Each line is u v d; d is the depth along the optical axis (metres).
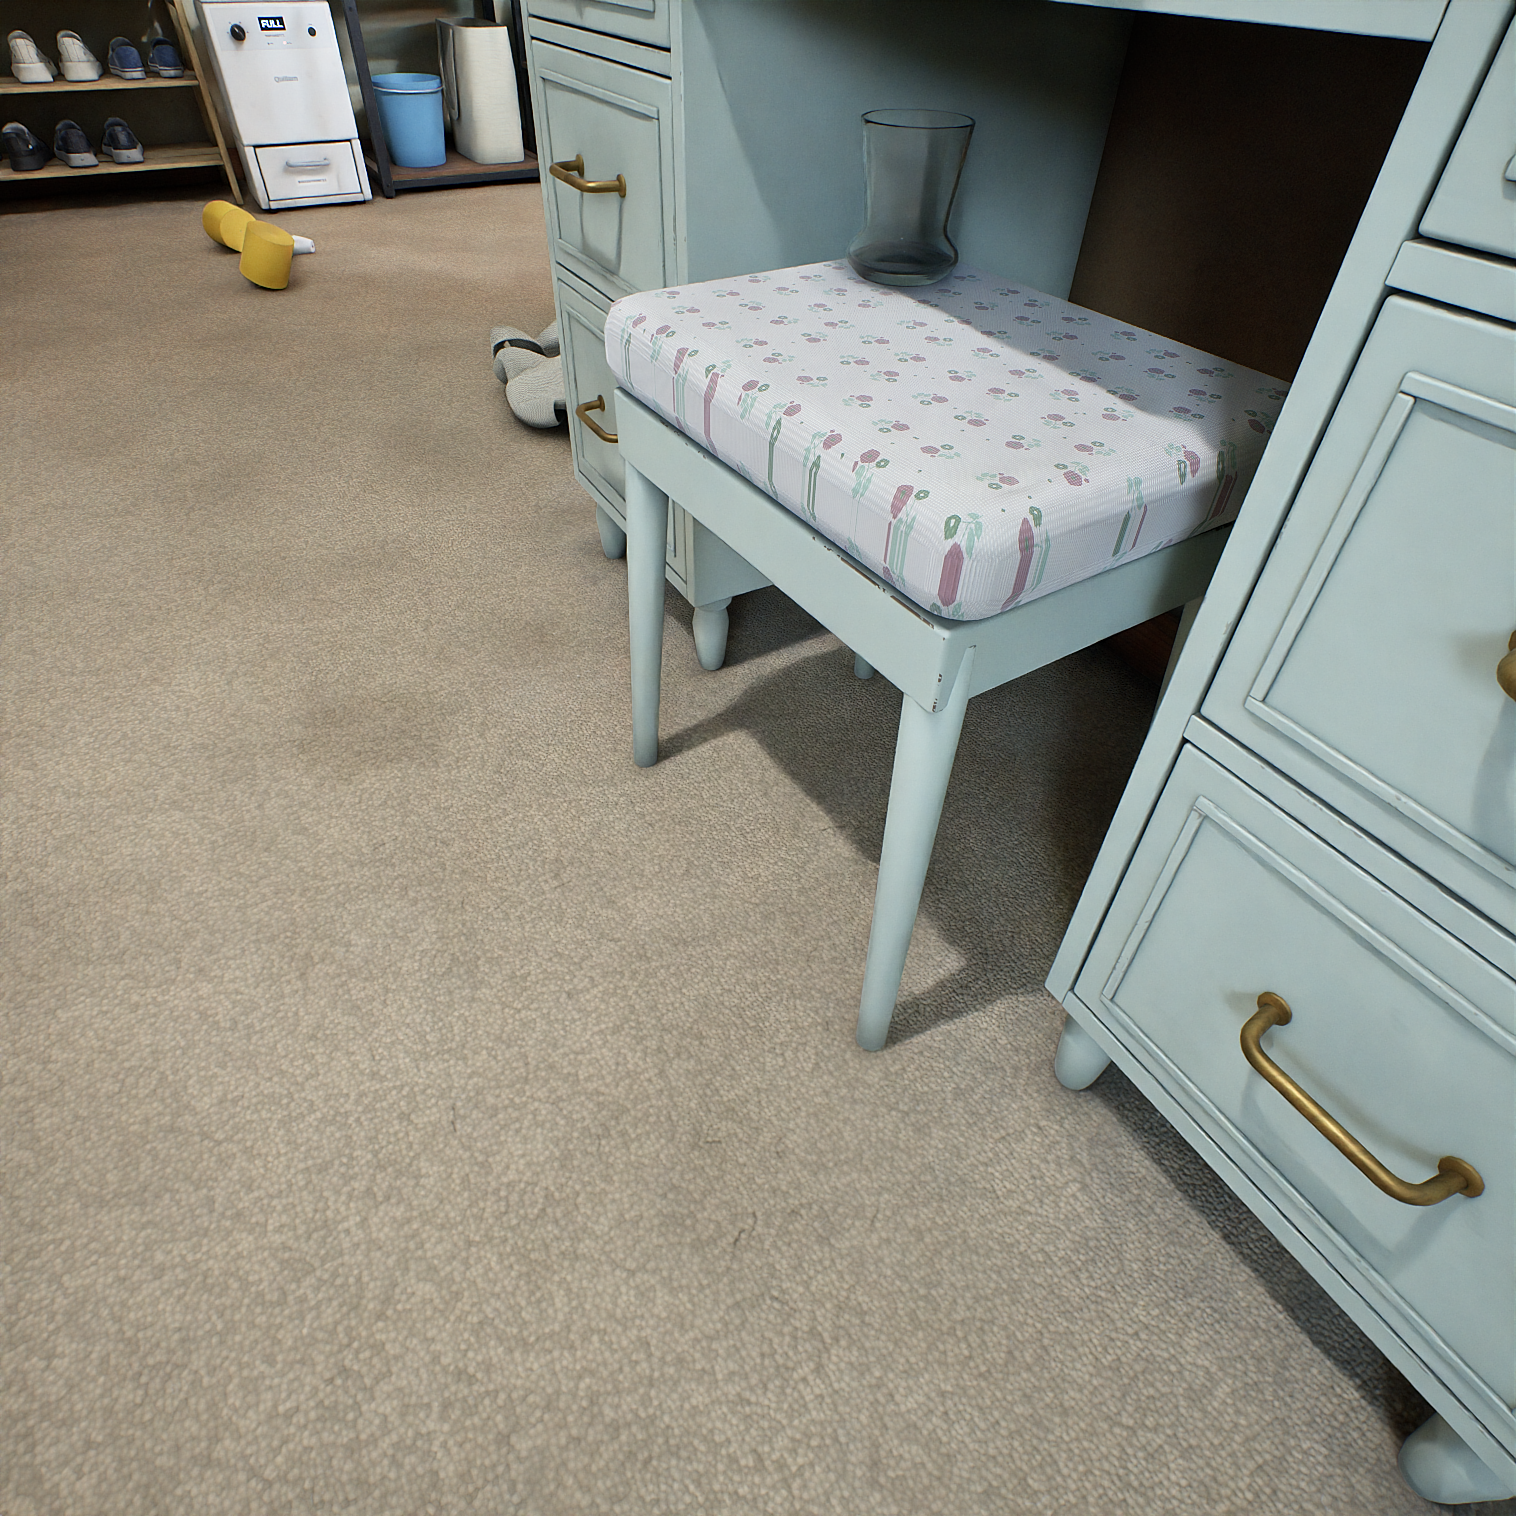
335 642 1.096
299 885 0.825
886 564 0.473
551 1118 0.671
